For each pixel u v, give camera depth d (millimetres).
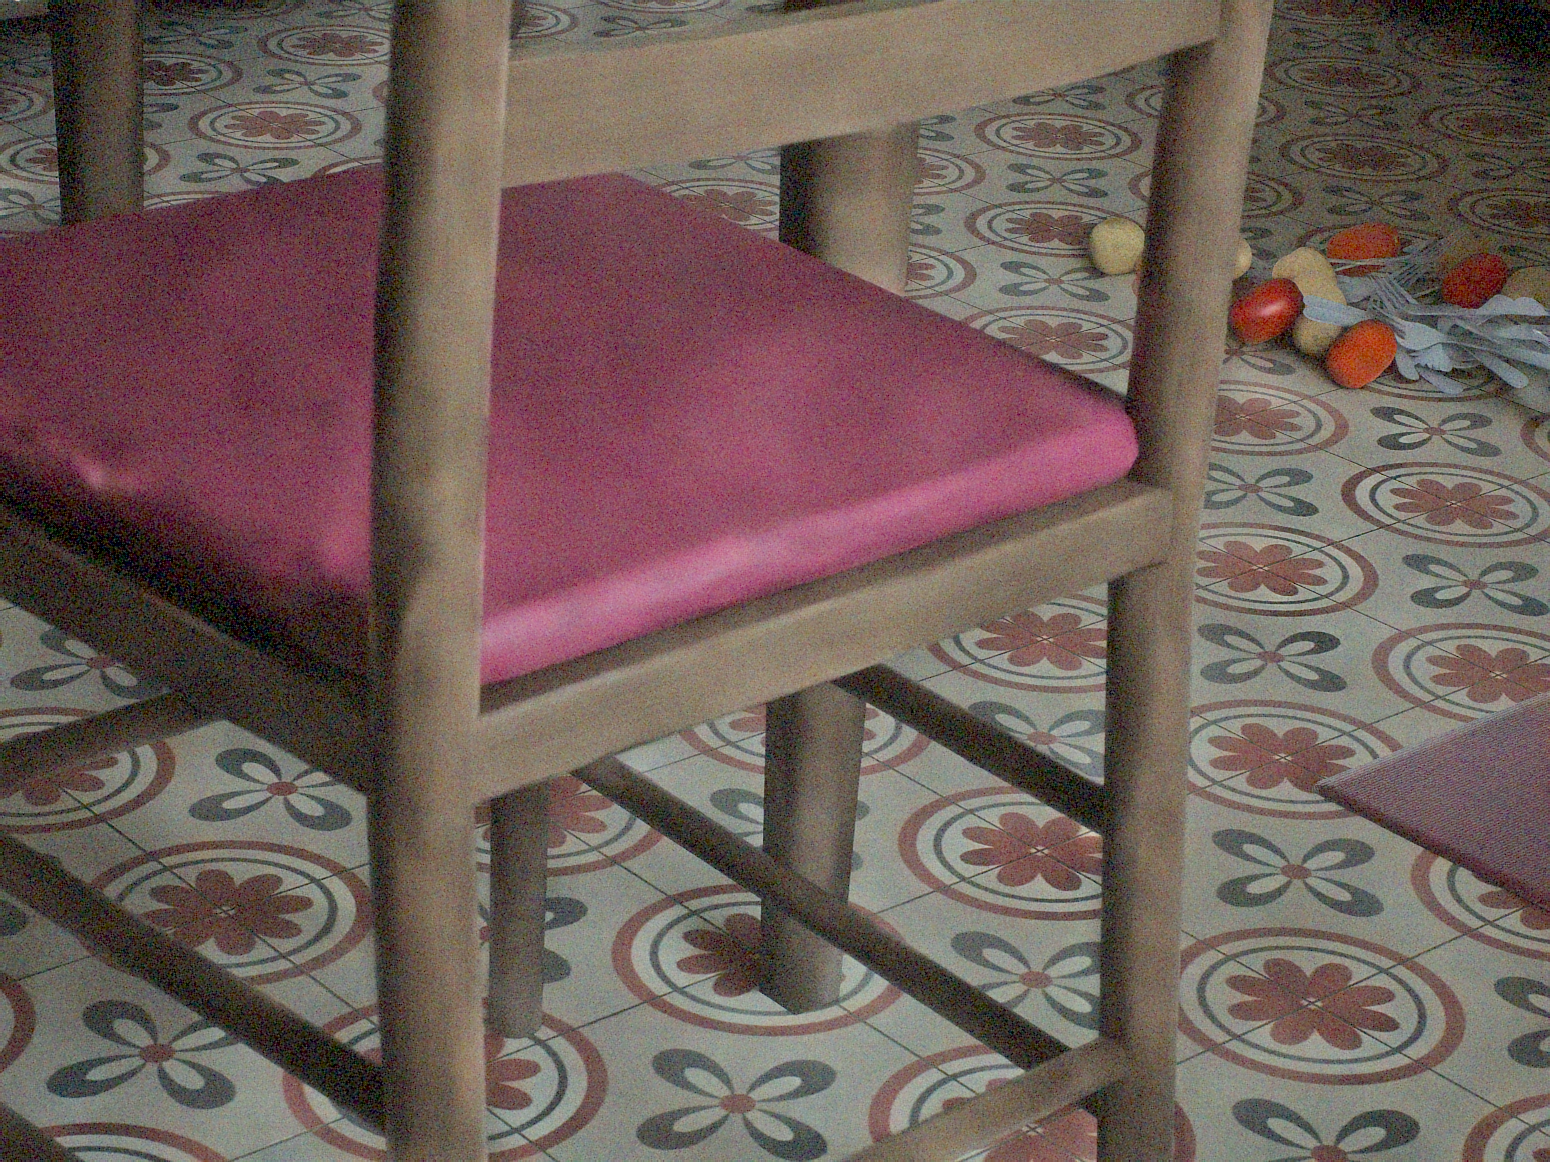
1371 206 3033
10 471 1154
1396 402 2579
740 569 1103
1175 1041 1320
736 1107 1643
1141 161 3127
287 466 1143
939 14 1040
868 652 1146
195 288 1302
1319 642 2171
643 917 1807
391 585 1002
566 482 1142
